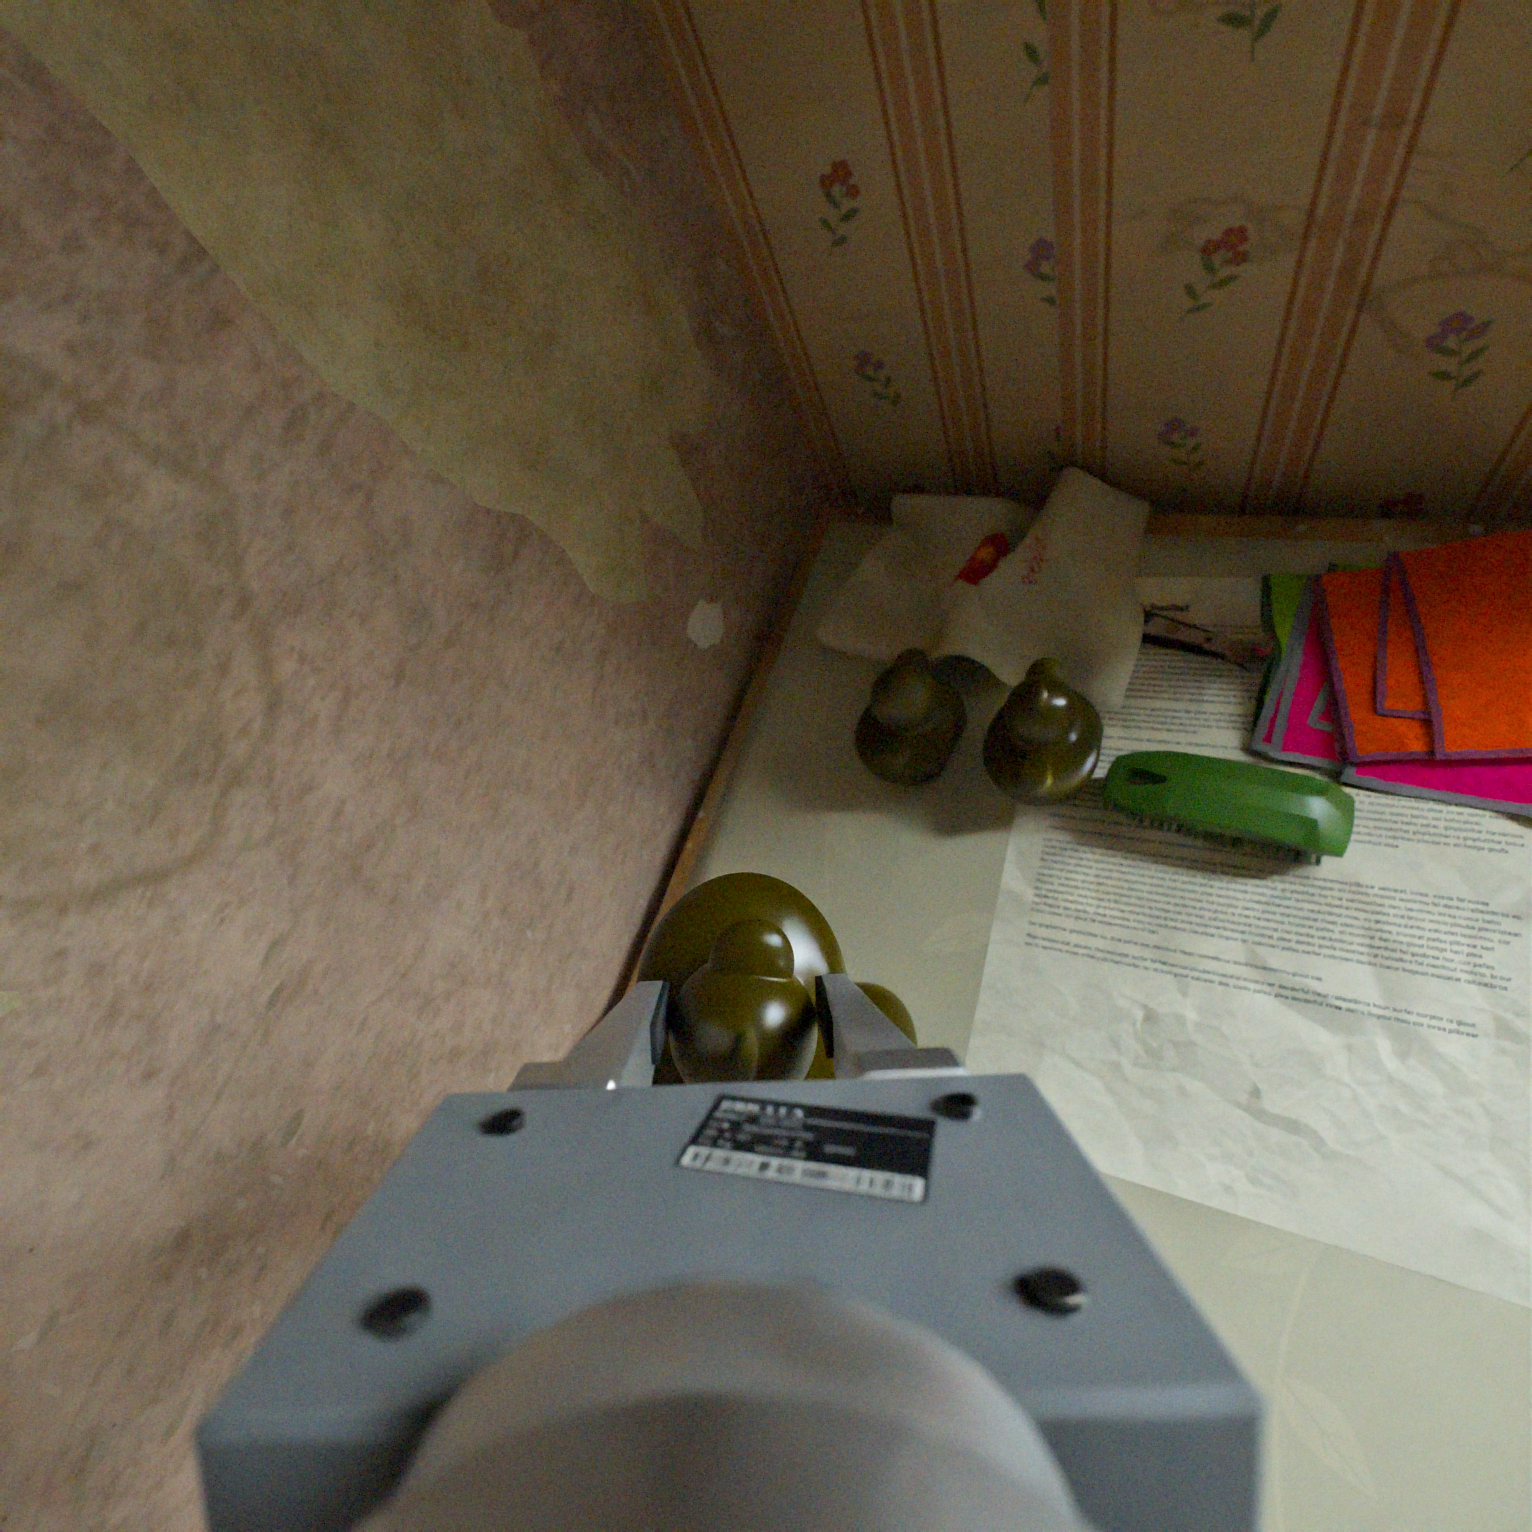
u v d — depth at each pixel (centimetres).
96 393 26.9
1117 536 56.8
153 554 29.2
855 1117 12.8
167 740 30.8
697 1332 6.8
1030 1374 7.9
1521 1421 34.3
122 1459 34.8
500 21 37.1
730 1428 5.4
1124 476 60.8
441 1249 10.1
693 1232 10.3
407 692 39.8
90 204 25.8
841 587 66.9
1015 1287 9.1
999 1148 11.8
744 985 21.4
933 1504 5.2
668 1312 7.0
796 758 61.7
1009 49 39.6
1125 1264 9.4
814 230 51.8
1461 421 48.1
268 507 32.4
